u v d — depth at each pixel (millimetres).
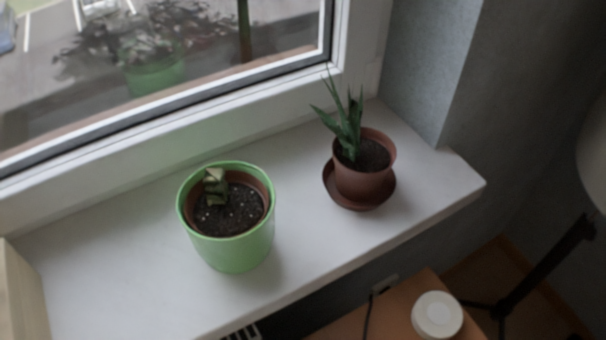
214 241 420
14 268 408
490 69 565
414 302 568
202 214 464
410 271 1105
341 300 953
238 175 499
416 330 536
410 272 1112
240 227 455
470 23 478
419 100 636
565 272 1227
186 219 477
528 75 651
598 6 623
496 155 833
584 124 668
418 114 652
